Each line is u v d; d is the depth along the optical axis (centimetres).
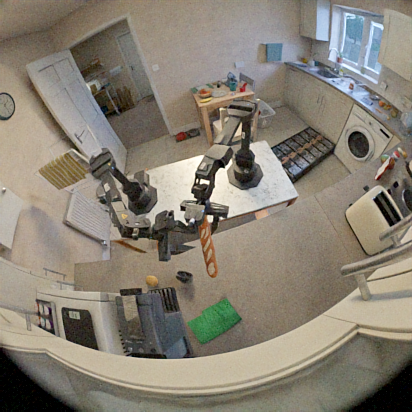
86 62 282.5
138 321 27.8
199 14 139.3
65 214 105.2
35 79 68.9
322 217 61.6
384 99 113.4
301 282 47.1
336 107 159.8
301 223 62.4
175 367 7.4
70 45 109.2
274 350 7.5
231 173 91.4
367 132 120.8
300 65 196.1
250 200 79.8
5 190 42.4
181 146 248.2
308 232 59.1
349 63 155.6
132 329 26.1
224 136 48.9
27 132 76.8
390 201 39.2
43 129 98.1
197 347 36.5
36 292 28.3
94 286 53.9
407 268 5.4
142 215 83.5
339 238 53.5
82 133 136.6
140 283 55.6
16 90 57.4
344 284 40.6
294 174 167.3
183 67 191.2
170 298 47.8
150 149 257.7
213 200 83.3
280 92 260.0
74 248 104.7
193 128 264.8
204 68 200.0
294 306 41.7
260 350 8.4
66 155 77.6
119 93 355.3
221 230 125.0
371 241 41.1
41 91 79.2
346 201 62.9
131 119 348.3
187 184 92.5
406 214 45.0
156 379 5.0
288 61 214.1
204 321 43.5
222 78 206.5
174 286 54.1
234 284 52.1
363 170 70.8
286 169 174.4
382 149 107.9
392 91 96.5
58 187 87.9
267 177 86.7
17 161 64.3
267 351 7.8
